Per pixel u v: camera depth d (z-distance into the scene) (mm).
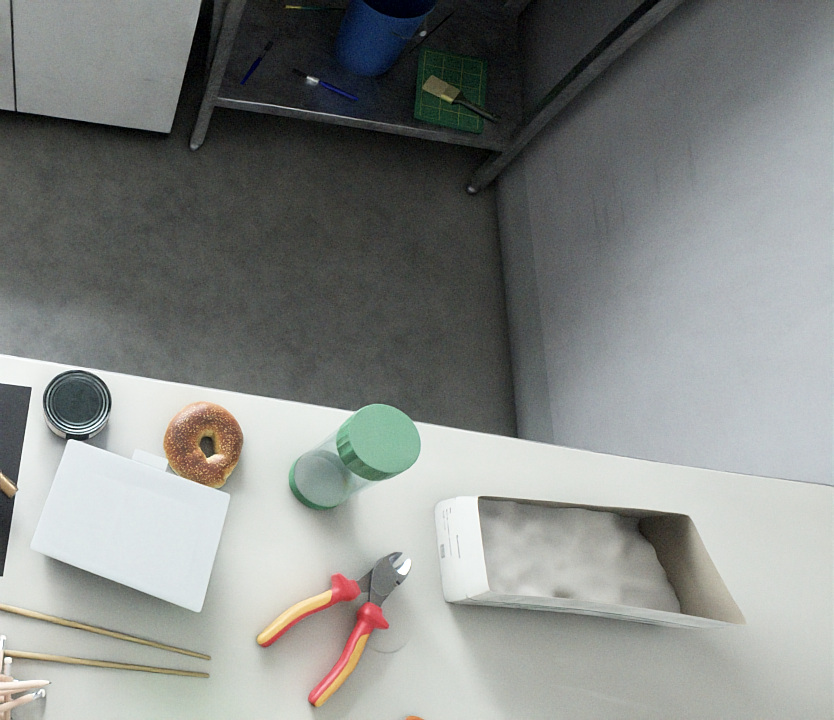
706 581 711
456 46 1803
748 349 1146
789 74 1246
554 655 735
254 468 808
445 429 829
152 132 1919
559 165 1622
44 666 725
